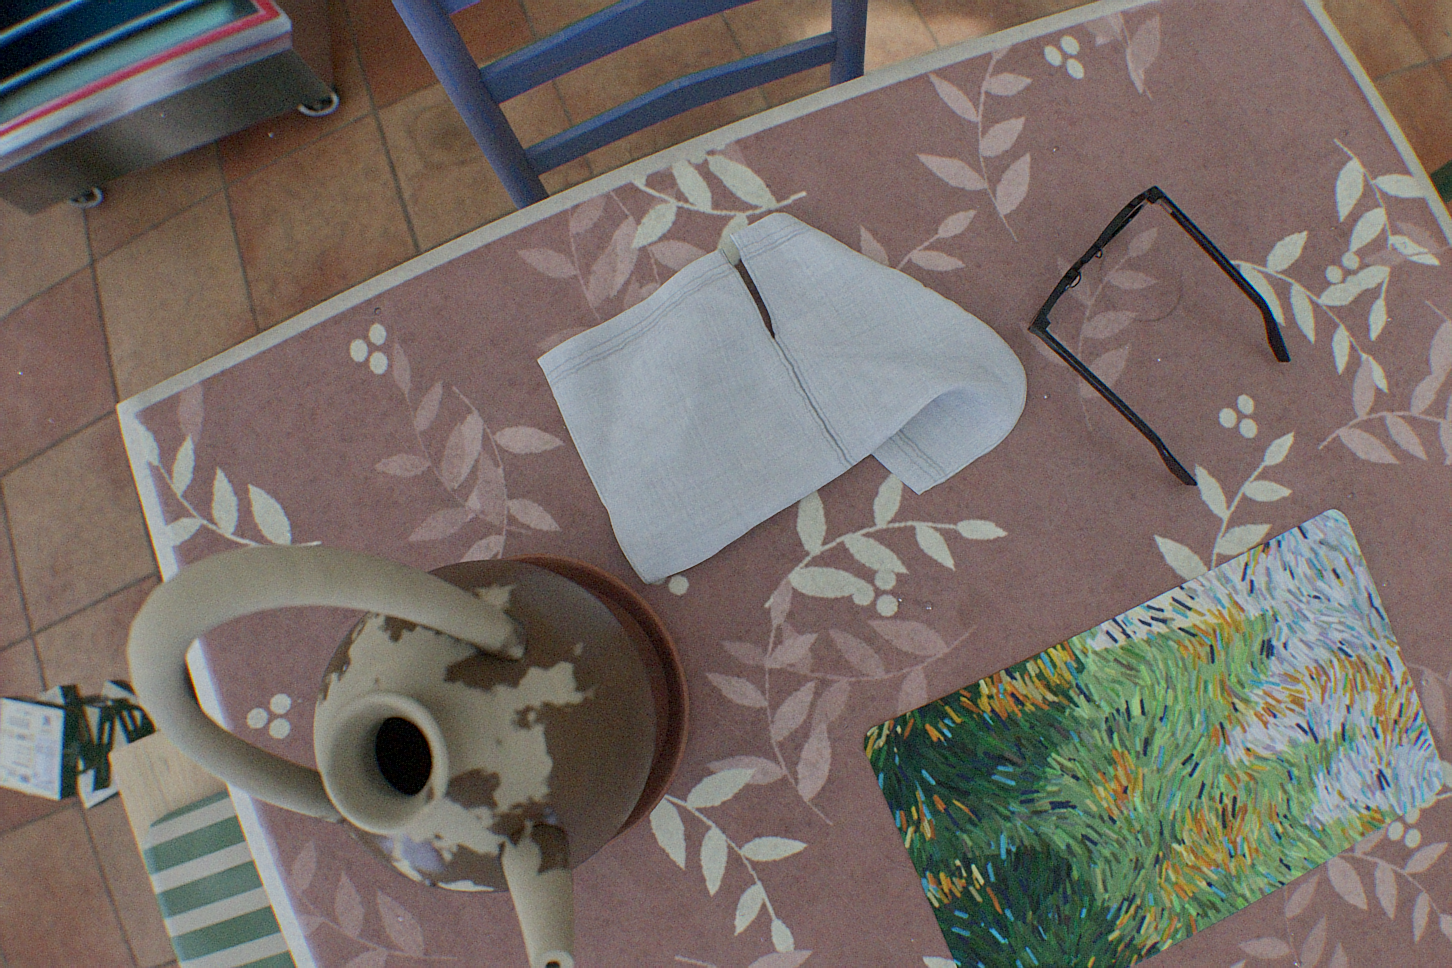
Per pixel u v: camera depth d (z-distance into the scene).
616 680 0.392
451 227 1.383
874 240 0.562
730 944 0.508
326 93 1.305
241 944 0.764
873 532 0.538
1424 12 1.371
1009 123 0.567
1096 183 0.562
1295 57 0.564
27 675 1.318
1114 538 0.531
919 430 0.542
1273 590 0.519
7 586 1.341
